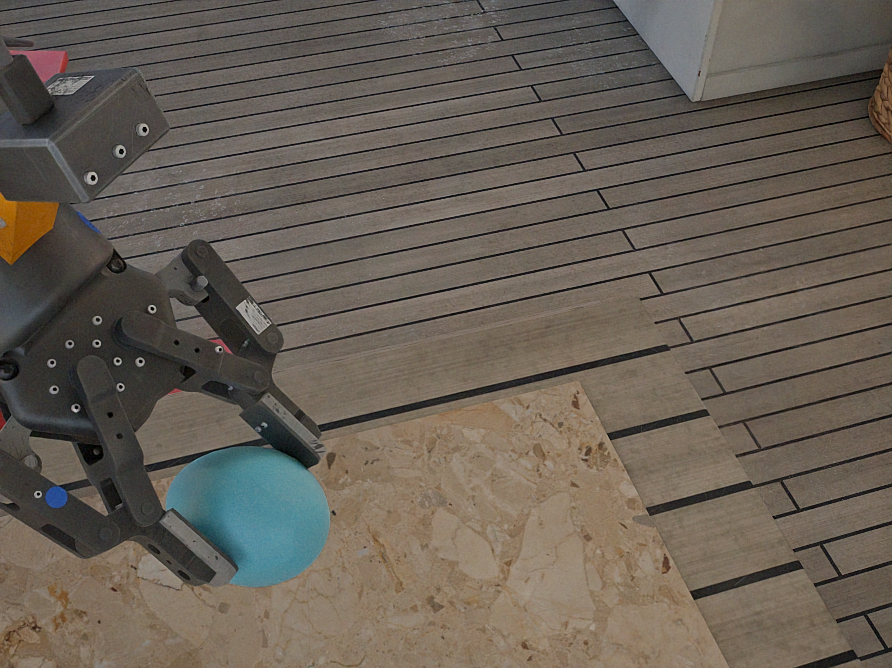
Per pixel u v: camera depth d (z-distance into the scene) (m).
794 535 1.470
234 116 2.039
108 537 0.428
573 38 2.239
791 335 1.710
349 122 2.036
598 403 0.652
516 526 0.591
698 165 1.980
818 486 1.523
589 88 2.127
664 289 1.770
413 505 0.598
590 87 2.129
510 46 2.214
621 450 0.629
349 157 1.969
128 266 0.468
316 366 0.703
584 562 0.577
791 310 1.746
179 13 2.261
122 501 0.440
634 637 0.550
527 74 2.152
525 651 0.543
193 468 0.486
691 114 2.080
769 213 1.899
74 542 0.441
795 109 2.100
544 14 2.296
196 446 0.623
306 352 1.661
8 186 0.355
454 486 0.607
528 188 1.926
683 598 0.565
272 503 0.463
